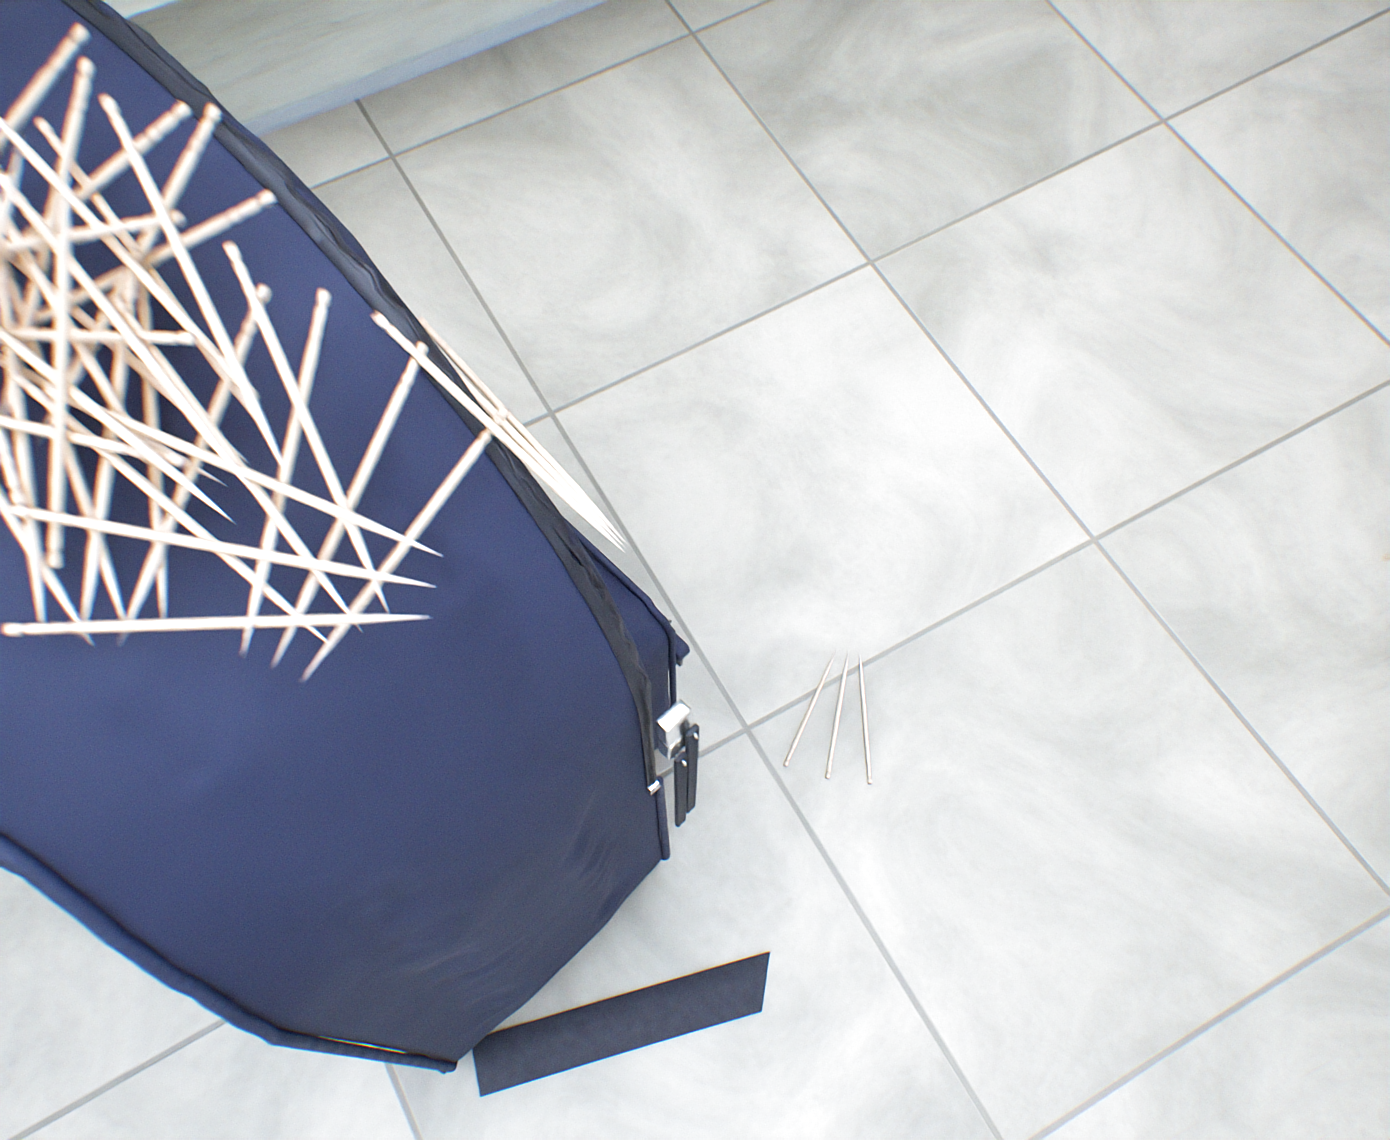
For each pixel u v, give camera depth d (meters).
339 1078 0.552
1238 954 0.574
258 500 0.222
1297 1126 0.544
